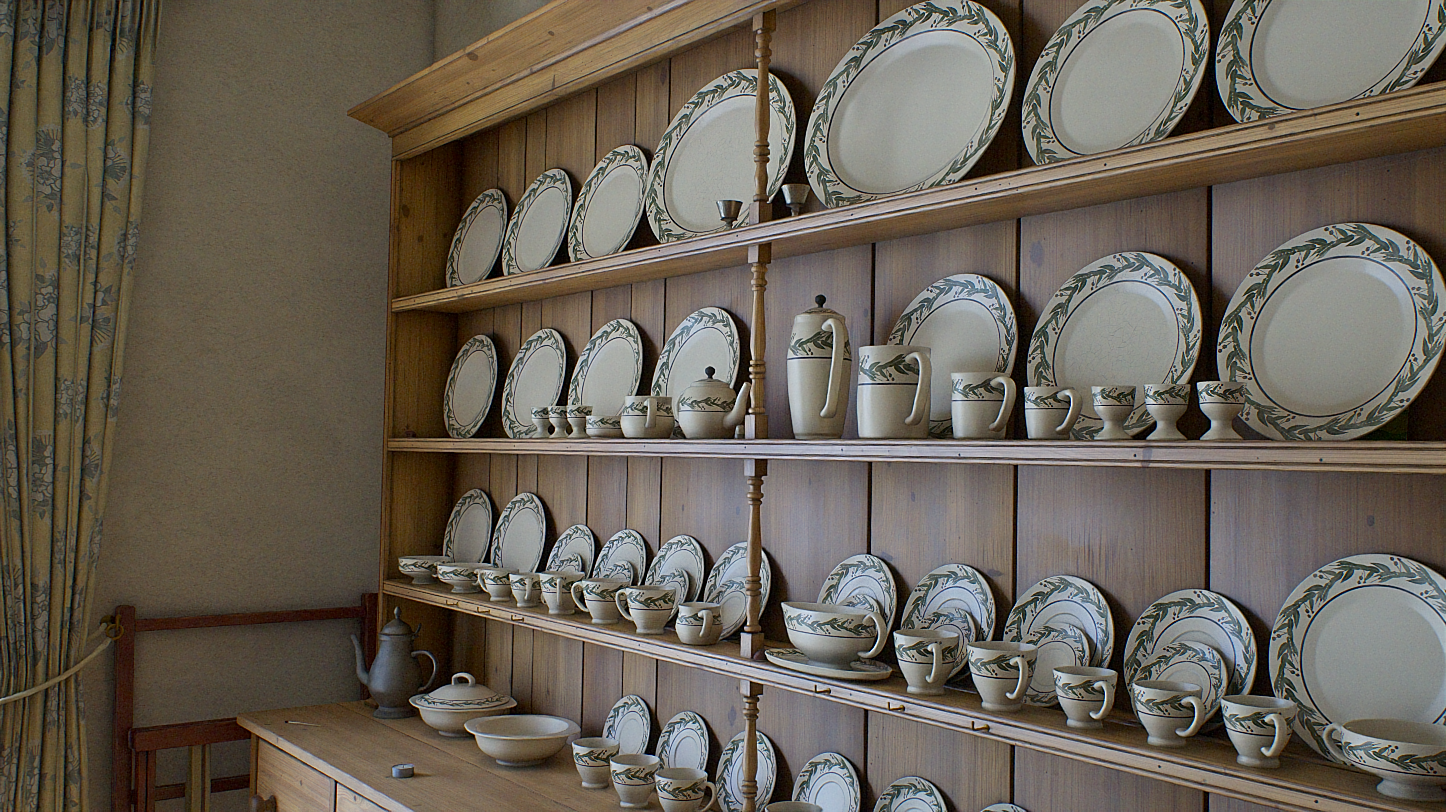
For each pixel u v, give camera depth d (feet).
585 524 8.485
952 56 5.996
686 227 7.431
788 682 5.961
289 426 10.183
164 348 9.617
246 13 10.034
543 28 7.671
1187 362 4.858
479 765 7.929
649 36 7.095
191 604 9.703
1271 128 4.175
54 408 8.775
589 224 8.418
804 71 6.896
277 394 10.129
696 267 7.379
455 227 10.125
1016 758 5.588
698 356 7.484
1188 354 4.867
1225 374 4.715
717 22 6.590
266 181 10.106
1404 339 4.275
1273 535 4.697
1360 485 4.453
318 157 10.366
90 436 8.880
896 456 5.471
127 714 9.226
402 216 9.854
